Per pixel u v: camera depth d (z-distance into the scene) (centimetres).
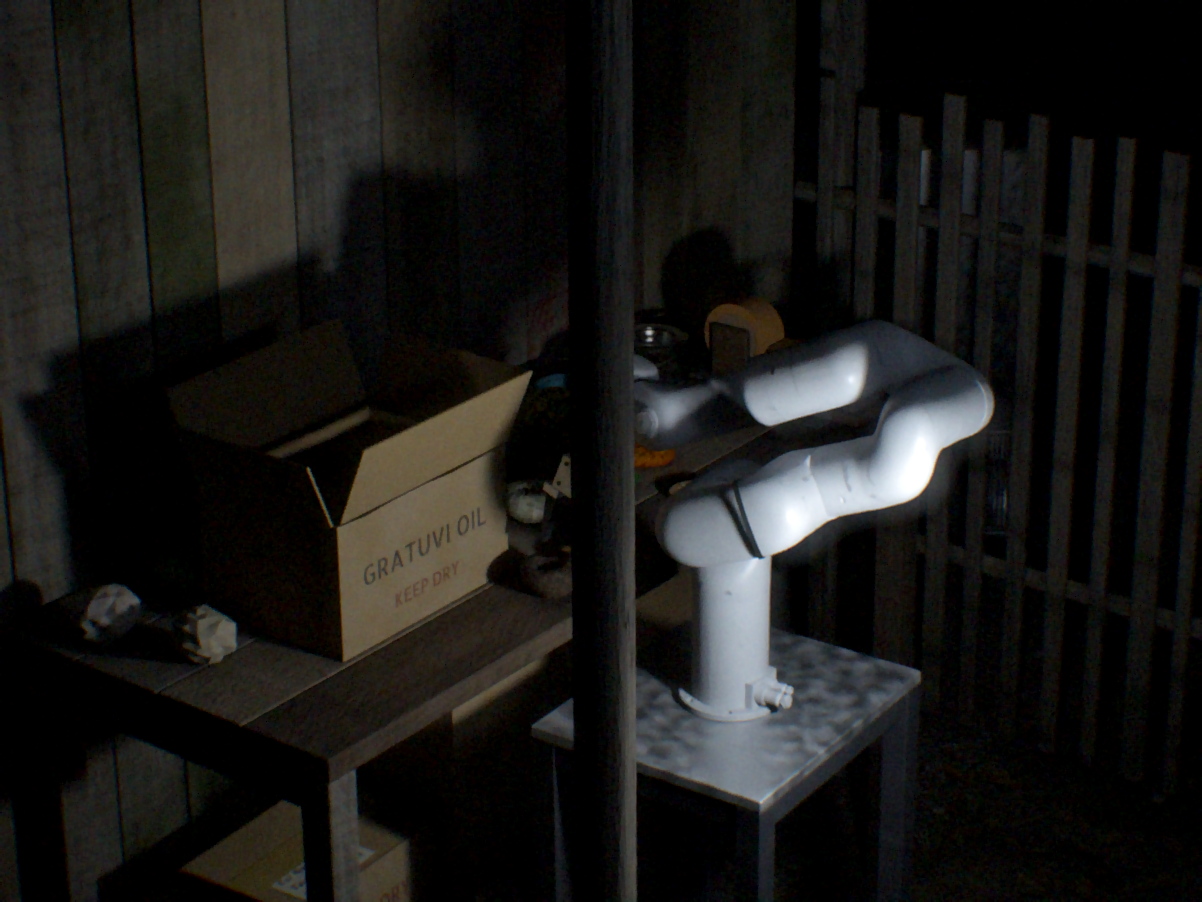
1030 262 449.3
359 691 328.2
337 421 359.8
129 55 341.3
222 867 353.0
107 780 367.3
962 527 556.5
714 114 447.7
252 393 349.9
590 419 267.0
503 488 353.5
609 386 265.6
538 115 410.5
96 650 339.0
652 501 378.0
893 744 352.0
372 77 378.6
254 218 365.9
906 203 460.5
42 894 362.3
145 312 353.5
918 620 529.1
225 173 359.6
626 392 267.0
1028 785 470.9
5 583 344.4
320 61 369.5
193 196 355.7
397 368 362.3
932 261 535.6
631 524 272.8
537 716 375.2
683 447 395.2
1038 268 449.1
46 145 333.5
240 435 347.4
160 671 333.3
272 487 330.2
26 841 357.6
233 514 339.0
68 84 334.3
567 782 341.0
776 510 316.8
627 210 260.4
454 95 393.8
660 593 413.7
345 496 364.5
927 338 541.5
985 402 318.7
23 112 329.4
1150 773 475.1
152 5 342.4
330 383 360.0
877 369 318.7
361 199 382.5
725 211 456.7
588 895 287.3
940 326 464.0
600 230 259.5
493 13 396.6
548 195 416.9
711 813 325.7
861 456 317.3
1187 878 444.2
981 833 457.3
